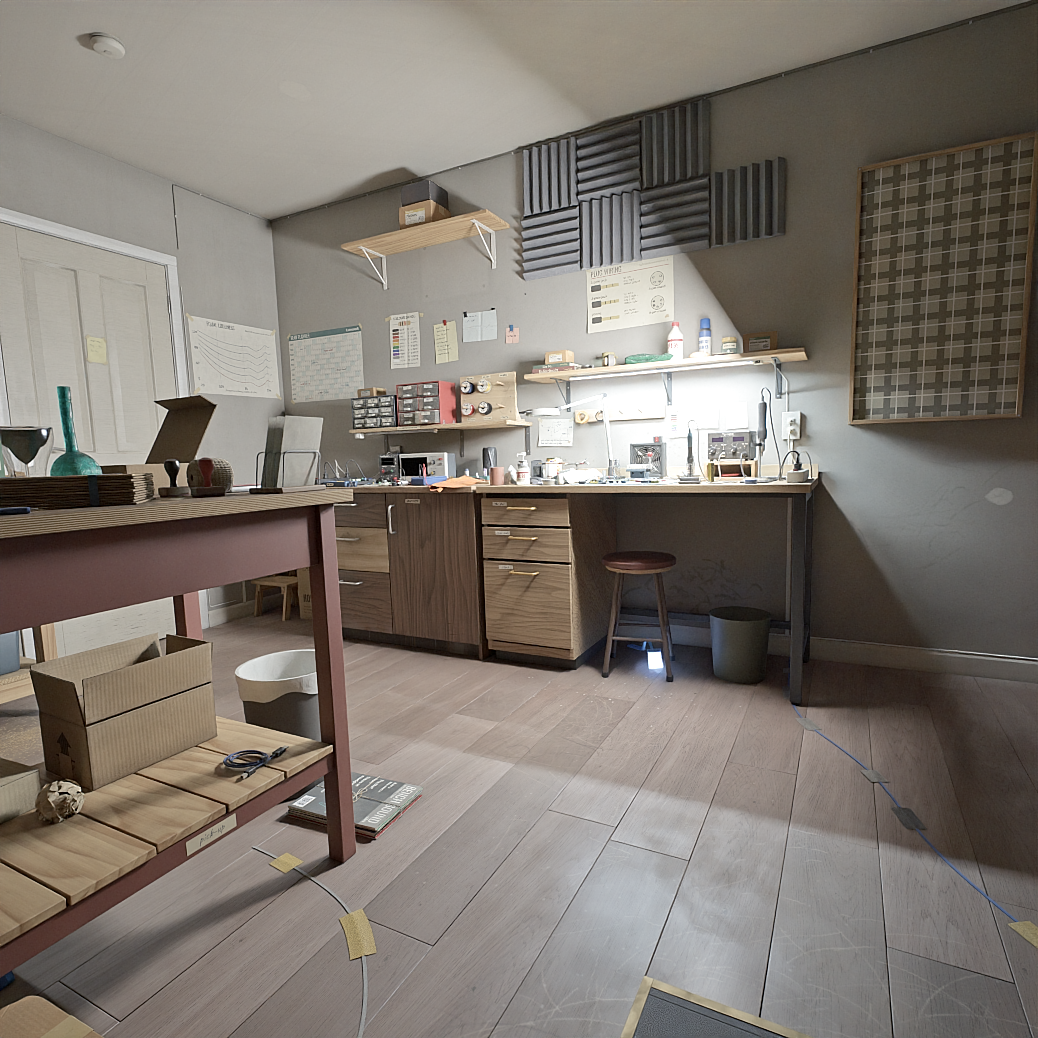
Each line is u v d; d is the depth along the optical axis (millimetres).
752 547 2806
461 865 1415
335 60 2379
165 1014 1052
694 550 2927
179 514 1026
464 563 2807
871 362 2461
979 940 1156
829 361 2581
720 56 2425
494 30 2239
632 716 2191
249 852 1485
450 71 2468
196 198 3462
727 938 1179
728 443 2531
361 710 2316
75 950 1198
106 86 2497
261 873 1407
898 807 1586
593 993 1067
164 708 1343
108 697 1240
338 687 1403
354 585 3129
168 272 3321
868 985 1067
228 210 3641
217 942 1207
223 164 3171
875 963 1112
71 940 1224
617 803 1647
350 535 3102
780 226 2577
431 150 3092
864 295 2445
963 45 2267
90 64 2359
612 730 2086
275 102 2643
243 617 3791
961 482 2421
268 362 3918
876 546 2580
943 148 2327
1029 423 2305
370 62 2397
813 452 2647
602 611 2928
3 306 2688
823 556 2676
